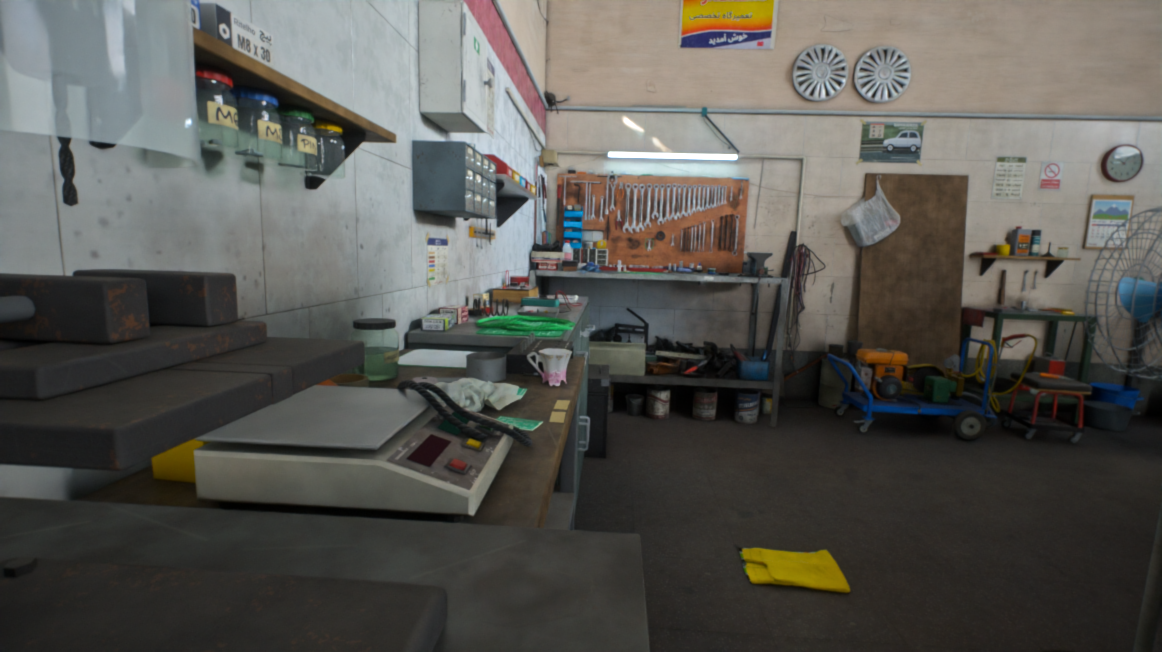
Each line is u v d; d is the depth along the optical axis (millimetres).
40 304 216
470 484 563
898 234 4139
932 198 4118
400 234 1473
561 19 4138
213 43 599
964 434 3531
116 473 648
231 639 293
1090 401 4068
